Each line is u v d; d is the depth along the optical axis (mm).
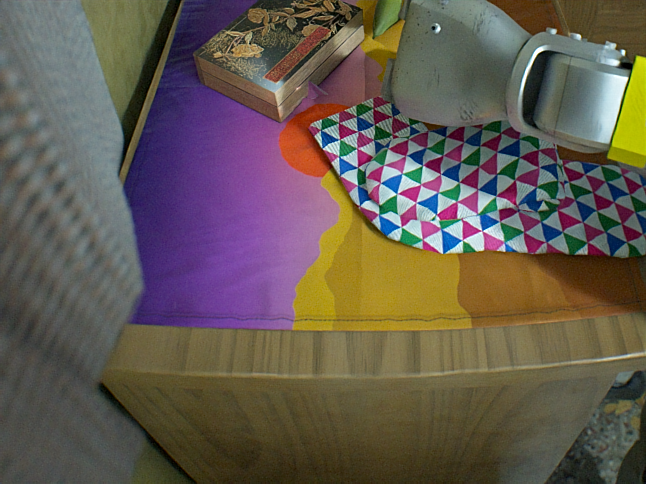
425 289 393
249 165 479
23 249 97
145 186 463
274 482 551
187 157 486
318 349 363
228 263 411
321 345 365
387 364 354
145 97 598
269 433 453
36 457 78
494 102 369
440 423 441
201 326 374
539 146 437
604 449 991
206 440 470
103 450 98
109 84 516
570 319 370
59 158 111
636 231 410
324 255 416
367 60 572
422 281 398
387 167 452
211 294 392
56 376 86
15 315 93
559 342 359
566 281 392
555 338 362
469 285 394
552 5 628
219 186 463
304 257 414
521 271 400
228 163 481
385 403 411
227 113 524
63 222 110
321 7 576
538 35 365
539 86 391
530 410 431
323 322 376
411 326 373
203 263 411
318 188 461
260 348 363
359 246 421
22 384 77
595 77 326
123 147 537
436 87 391
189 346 363
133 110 566
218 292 393
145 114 525
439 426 445
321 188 461
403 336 368
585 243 404
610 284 388
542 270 400
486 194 421
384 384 355
